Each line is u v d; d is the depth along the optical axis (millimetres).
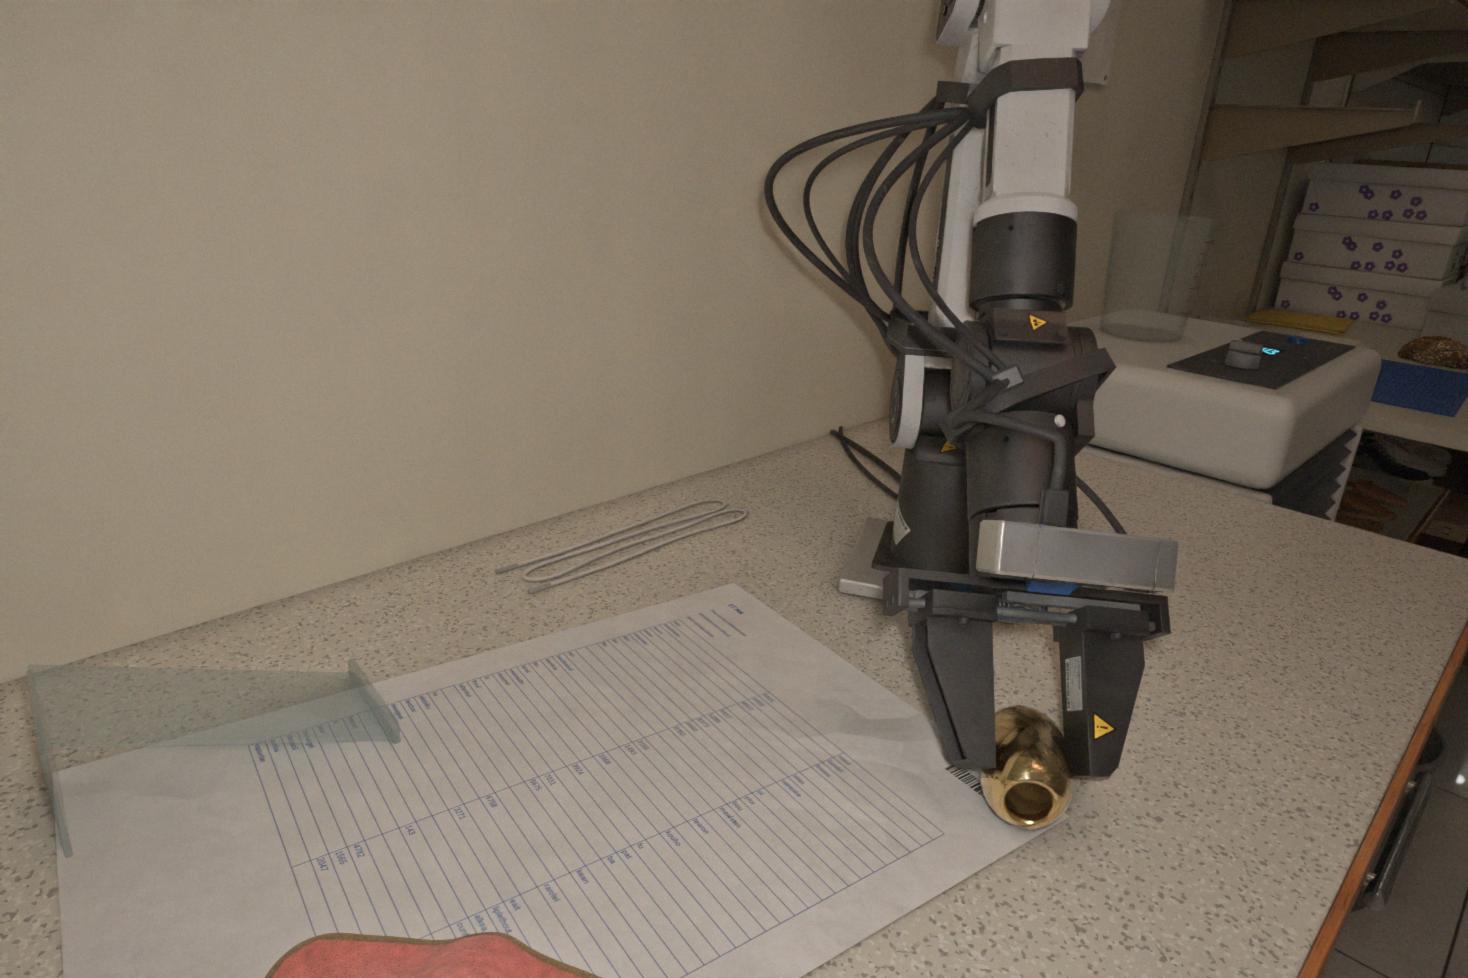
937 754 519
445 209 651
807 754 513
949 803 481
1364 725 570
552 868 425
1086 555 435
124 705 522
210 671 558
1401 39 1795
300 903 399
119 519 559
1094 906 423
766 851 442
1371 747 549
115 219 514
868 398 1100
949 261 644
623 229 768
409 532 705
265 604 635
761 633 632
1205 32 1493
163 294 541
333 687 549
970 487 513
